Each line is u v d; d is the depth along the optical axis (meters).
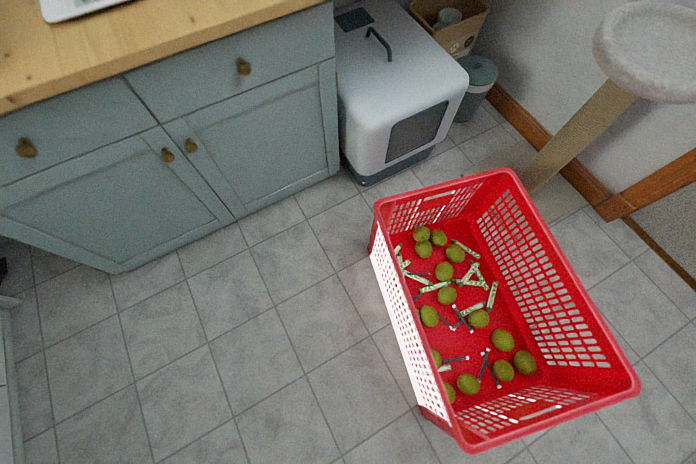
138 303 1.095
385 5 1.099
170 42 0.532
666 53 0.691
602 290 1.100
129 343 1.041
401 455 0.909
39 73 0.496
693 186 1.269
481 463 0.900
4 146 0.563
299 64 0.733
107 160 0.690
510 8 1.184
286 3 0.574
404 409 0.957
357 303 1.089
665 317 1.061
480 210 1.096
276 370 1.004
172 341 1.043
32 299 1.104
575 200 1.223
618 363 0.692
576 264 1.140
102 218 0.831
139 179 0.785
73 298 1.104
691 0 0.767
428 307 1.021
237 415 0.954
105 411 0.961
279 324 1.062
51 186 0.674
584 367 0.797
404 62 0.981
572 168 1.235
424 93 0.929
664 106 0.906
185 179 0.855
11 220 0.695
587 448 0.913
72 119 0.583
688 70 0.668
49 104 0.544
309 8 0.635
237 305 1.089
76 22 0.547
